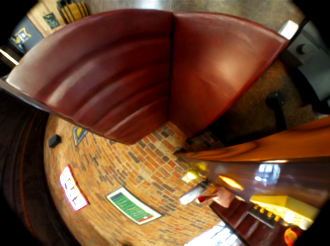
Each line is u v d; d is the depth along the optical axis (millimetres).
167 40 191
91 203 441
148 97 476
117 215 436
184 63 310
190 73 342
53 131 998
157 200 682
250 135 619
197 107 508
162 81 432
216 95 327
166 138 1069
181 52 257
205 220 404
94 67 138
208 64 230
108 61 157
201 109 492
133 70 266
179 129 1078
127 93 349
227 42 96
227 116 821
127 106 424
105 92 259
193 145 1027
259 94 317
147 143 1041
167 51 247
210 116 469
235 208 238
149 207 594
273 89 182
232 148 89
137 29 100
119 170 862
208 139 1054
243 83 169
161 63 311
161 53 246
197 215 493
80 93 164
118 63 190
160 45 203
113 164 892
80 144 959
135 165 913
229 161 73
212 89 321
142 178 838
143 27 100
